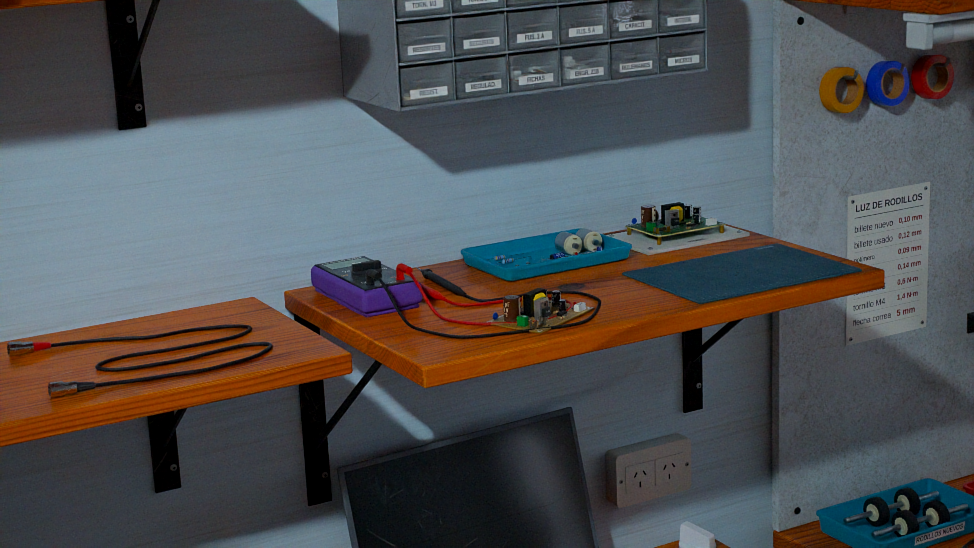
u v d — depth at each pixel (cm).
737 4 209.1
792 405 225.1
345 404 181.5
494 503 198.9
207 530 187.6
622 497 213.1
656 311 171.7
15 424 147.1
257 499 189.9
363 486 190.4
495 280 186.4
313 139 184.2
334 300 180.8
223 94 177.9
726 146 212.9
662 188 209.3
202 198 179.1
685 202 211.5
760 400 224.7
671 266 187.6
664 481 215.9
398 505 192.4
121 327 174.5
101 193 173.5
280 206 183.9
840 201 221.8
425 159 191.6
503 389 203.6
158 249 177.8
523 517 200.7
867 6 196.2
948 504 234.3
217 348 165.7
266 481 190.0
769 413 226.0
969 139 231.2
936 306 234.8
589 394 210.3
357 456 195.3
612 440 213.6
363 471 190.5
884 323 230.2
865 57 218.8
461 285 184.9
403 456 193.3
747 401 223.6
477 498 197.8
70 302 174.2
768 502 229.3
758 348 222.6
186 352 164.9
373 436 195.8
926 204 229.5
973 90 229.7
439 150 192.3
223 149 179.2
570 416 205.4
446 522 195.4
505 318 169.5
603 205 205.3
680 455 216.3
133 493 182.2
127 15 170.6
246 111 179.6
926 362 236.1
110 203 174.2
